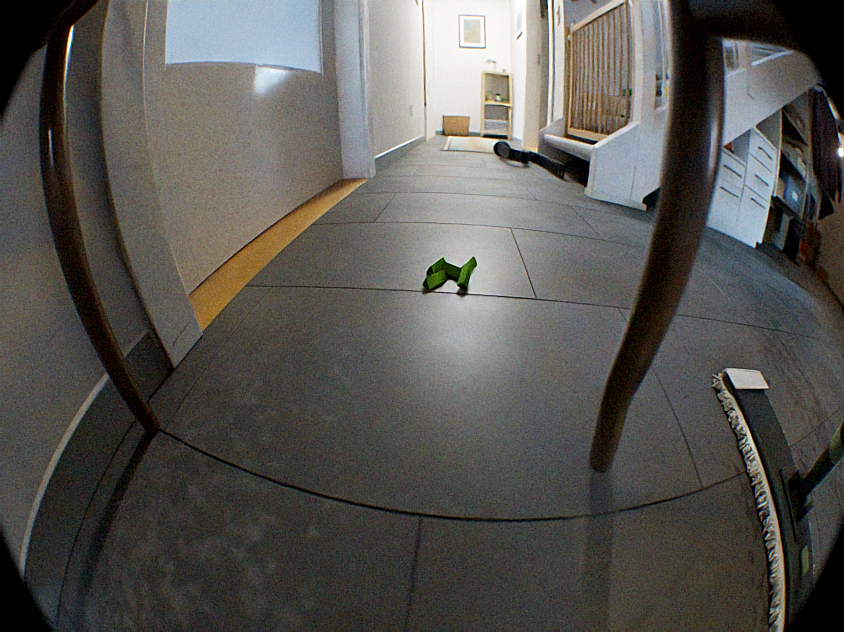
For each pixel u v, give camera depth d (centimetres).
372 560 17.2
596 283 46.3
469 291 44.2
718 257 65.3
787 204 63.2
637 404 26.1
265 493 20.6
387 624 13.6
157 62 22.7
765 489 11.4
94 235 17.0
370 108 104.4
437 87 355.9
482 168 136.2
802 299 47.8
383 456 24.1
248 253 58.6
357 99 98.1
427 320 38.8
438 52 325.0
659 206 10.1
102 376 19.4
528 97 252.7
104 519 13.0
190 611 10.9
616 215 84.0
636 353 13.7
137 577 10.7
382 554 17.6
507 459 23.4
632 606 11.5
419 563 17.1
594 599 13.0
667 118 8.0
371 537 18.6
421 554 17.6
